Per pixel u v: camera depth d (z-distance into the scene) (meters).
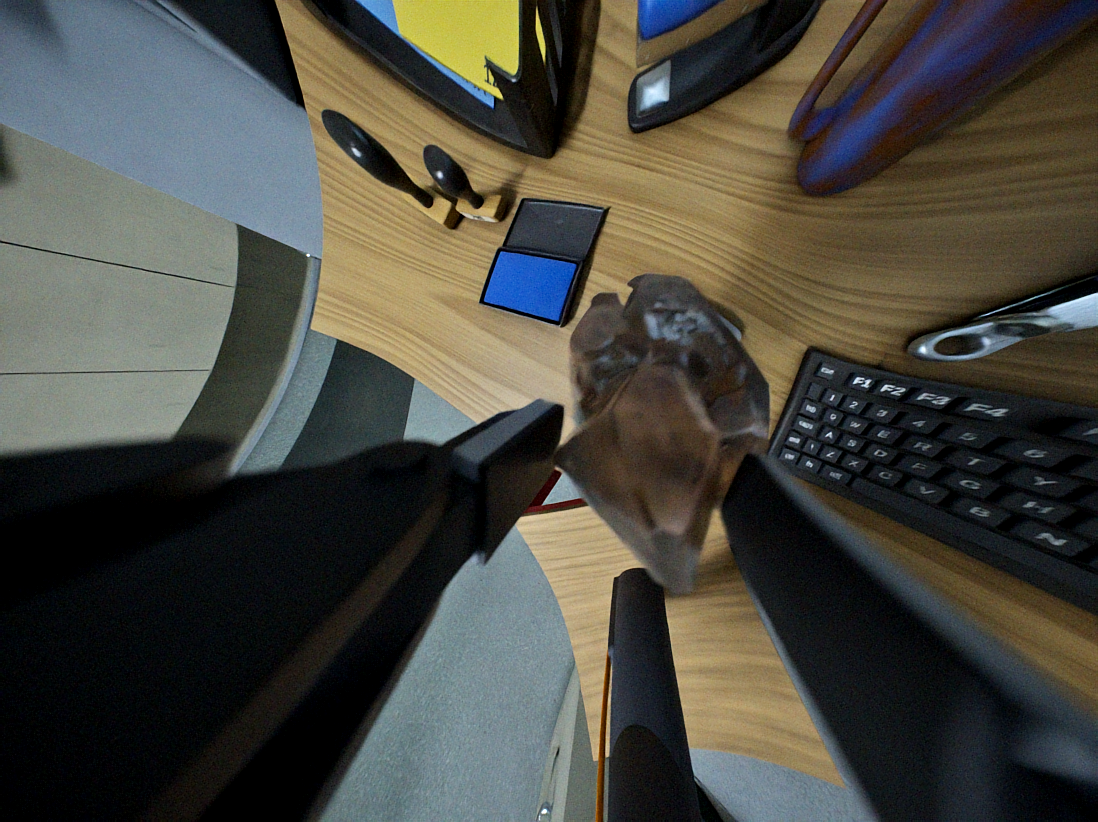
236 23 0.295
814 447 0.218
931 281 0.212
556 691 1.224
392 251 0.296
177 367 1.092
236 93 0.331
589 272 0.258
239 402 1.253
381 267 0.301
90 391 1.050
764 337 0.236
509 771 1.279
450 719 1.322
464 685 1.306
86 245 0.950
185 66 0.334
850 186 0.206
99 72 0.347
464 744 1.313
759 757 0.393
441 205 0.254
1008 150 0.204
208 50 0.328
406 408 1.210
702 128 0.224
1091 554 0.207
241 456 1.358
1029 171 0.204
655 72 0.219
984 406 0.200
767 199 0.220
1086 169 0.203
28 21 0.348
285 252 1.140
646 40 0.191
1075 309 0.193
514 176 0.259
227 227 1.027
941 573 0.235
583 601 0.426
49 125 0.361
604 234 0.252
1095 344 0.209
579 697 1.035
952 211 0.208
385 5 0.258
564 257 0.244
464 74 0.250
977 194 0.206
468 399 0.295
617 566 0.405
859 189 0.212
